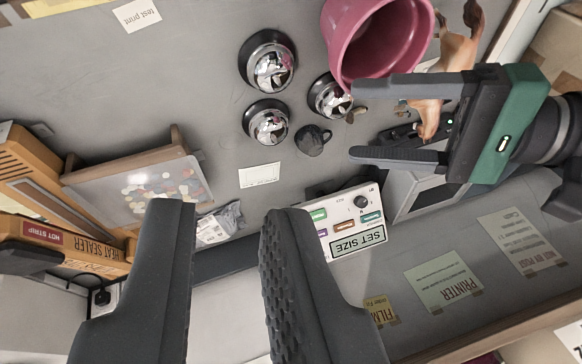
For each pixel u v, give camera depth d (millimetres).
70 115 434
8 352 569
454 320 772
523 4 524
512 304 782
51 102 410
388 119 685
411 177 622
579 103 228
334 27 377
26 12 324
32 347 621
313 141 593
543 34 576
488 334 457
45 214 500
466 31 547
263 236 85
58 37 352
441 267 854
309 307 54
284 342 59
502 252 865
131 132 491
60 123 439
